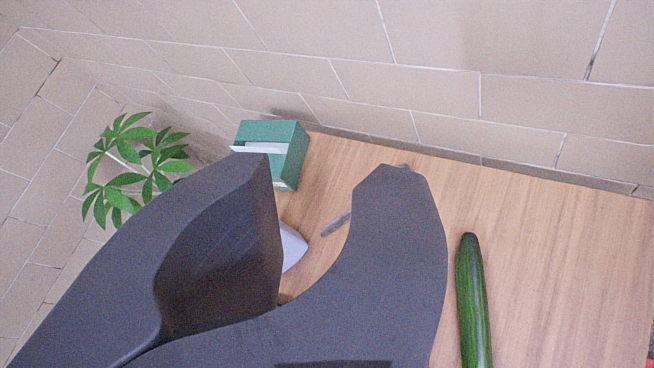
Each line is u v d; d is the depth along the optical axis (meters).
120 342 0.069
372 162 0.645
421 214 0.101
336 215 0.629
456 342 0.494
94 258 0.085
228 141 1.135
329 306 0.074
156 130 1.283
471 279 0.481
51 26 0.826
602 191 0.505
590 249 0.484
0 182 0.947
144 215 0.098
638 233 0.473
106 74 0.992
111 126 1.150
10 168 0.958
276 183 0.656
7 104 0.924
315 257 0.612
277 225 0.160
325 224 0.629
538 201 0.528
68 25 0.782
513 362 0.464
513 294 0.493
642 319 0.439
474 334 0.457
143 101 1.094
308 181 0.675
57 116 1.019
